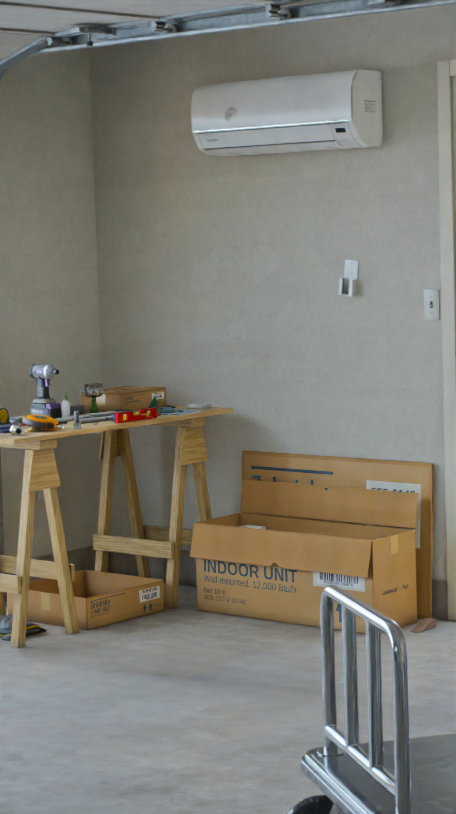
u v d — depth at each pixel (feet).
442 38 22.985
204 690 20.492
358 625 23.078
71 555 26.906
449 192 23.075
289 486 24.845
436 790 13.437
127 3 20.949
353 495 24.169
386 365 23.985
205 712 19.561
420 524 23.730
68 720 19.415
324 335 24.578
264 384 25.307
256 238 25.158
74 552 26.950
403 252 23.653
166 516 26.691
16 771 17.634
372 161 23.827
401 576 23.314
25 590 22.923
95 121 26.855
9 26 22.622
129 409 24.888
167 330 26.344
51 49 23.875
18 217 25.896
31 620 24.400
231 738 18.535
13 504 26.032
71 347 26.769
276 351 25.120
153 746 18.338
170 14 22.108
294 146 24.032
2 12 21.276
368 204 23.929
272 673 21.171
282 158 24.748
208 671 21.363
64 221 26.567
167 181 26.082
